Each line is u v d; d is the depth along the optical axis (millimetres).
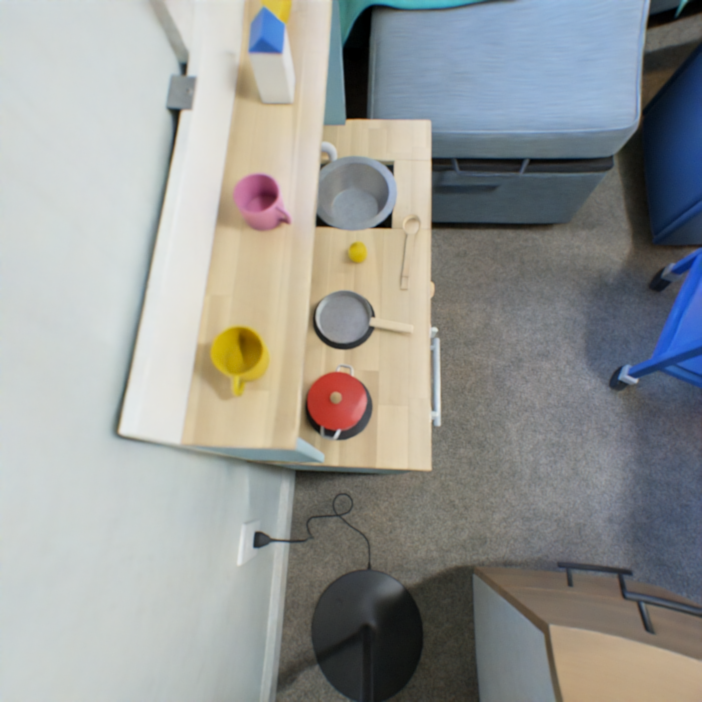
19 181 277
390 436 719
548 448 1207
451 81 1025
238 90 562
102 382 357
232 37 555
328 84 814
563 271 1358
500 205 1248
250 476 808
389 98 1031
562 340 1295
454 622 1095
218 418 441
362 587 1111
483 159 1105
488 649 910
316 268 814
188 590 547
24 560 294
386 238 827
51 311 300
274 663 1033
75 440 328
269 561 996
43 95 301
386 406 734
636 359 1270
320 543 1159
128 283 389
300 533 1168
